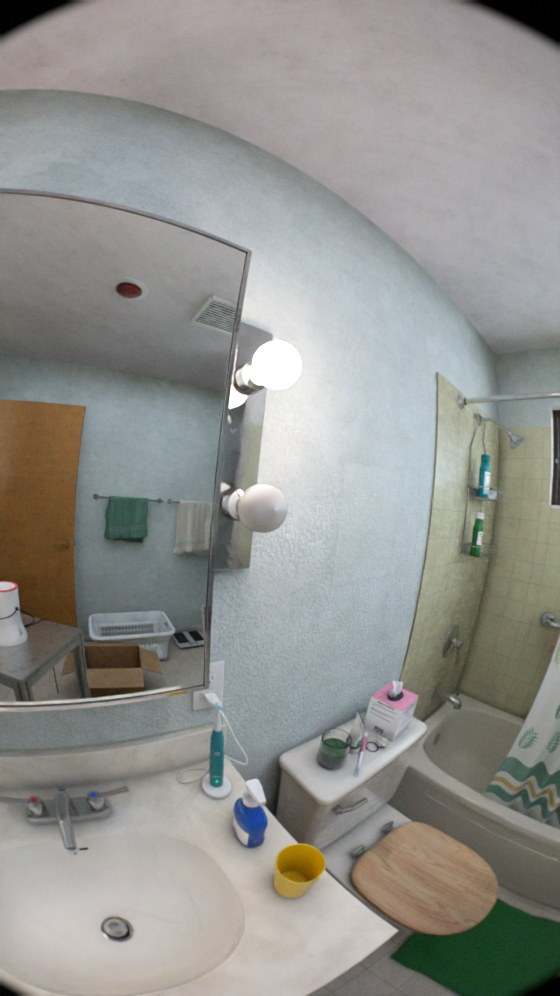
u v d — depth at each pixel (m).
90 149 0.285
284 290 0.588
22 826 0.247
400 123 0.338
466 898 0.299
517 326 1.087
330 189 0.631
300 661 0.718
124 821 0.350
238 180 0.480
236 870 0.292
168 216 0.421
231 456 0.531
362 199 0.652
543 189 0.353
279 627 0.668
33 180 0.252
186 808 0.417
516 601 1.311
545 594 1.182
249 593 0.615
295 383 0.629
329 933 0.167
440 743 1.252
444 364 1.014
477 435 1.216
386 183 0.564
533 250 0.609
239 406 0.529
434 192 0.546
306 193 0.588
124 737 0.478
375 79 0.218
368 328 0.749
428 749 1.176
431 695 1.262
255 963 0.113
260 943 0.151
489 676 1.362
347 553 0.769
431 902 0.324
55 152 0.247
